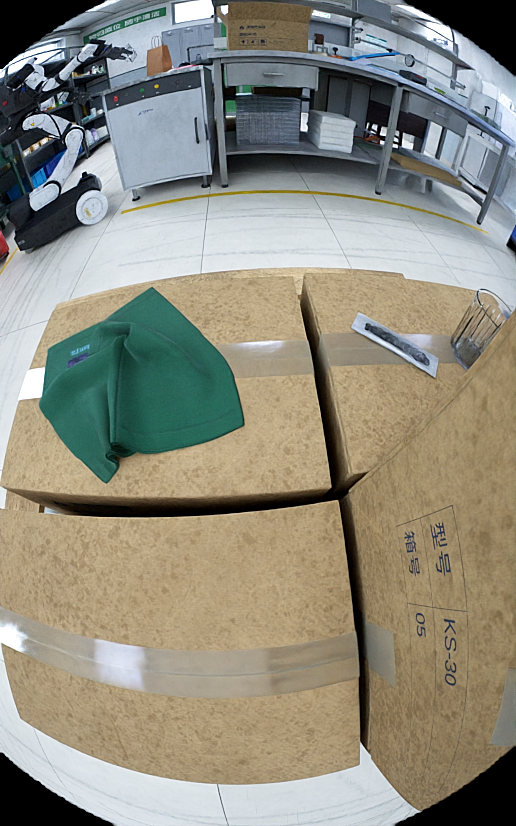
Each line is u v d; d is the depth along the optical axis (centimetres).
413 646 12.2
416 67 162.9
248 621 20.9
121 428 26.7
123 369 31.2
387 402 30.2
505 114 89.0
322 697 17.2
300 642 19.9
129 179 122.3
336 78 121.8
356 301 37.4
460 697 6.4
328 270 77.0
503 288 104.2
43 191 102.3
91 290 97.9
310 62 70.5
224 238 109.0
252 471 27.1
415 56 143.9
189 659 19.1
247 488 26.3
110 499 27.4
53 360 33.6
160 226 117.7
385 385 31.2
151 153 111.7
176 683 17.9
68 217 118.3
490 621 6.6
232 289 38.4
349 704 16.5
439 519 11.6
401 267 102.1
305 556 23.4
